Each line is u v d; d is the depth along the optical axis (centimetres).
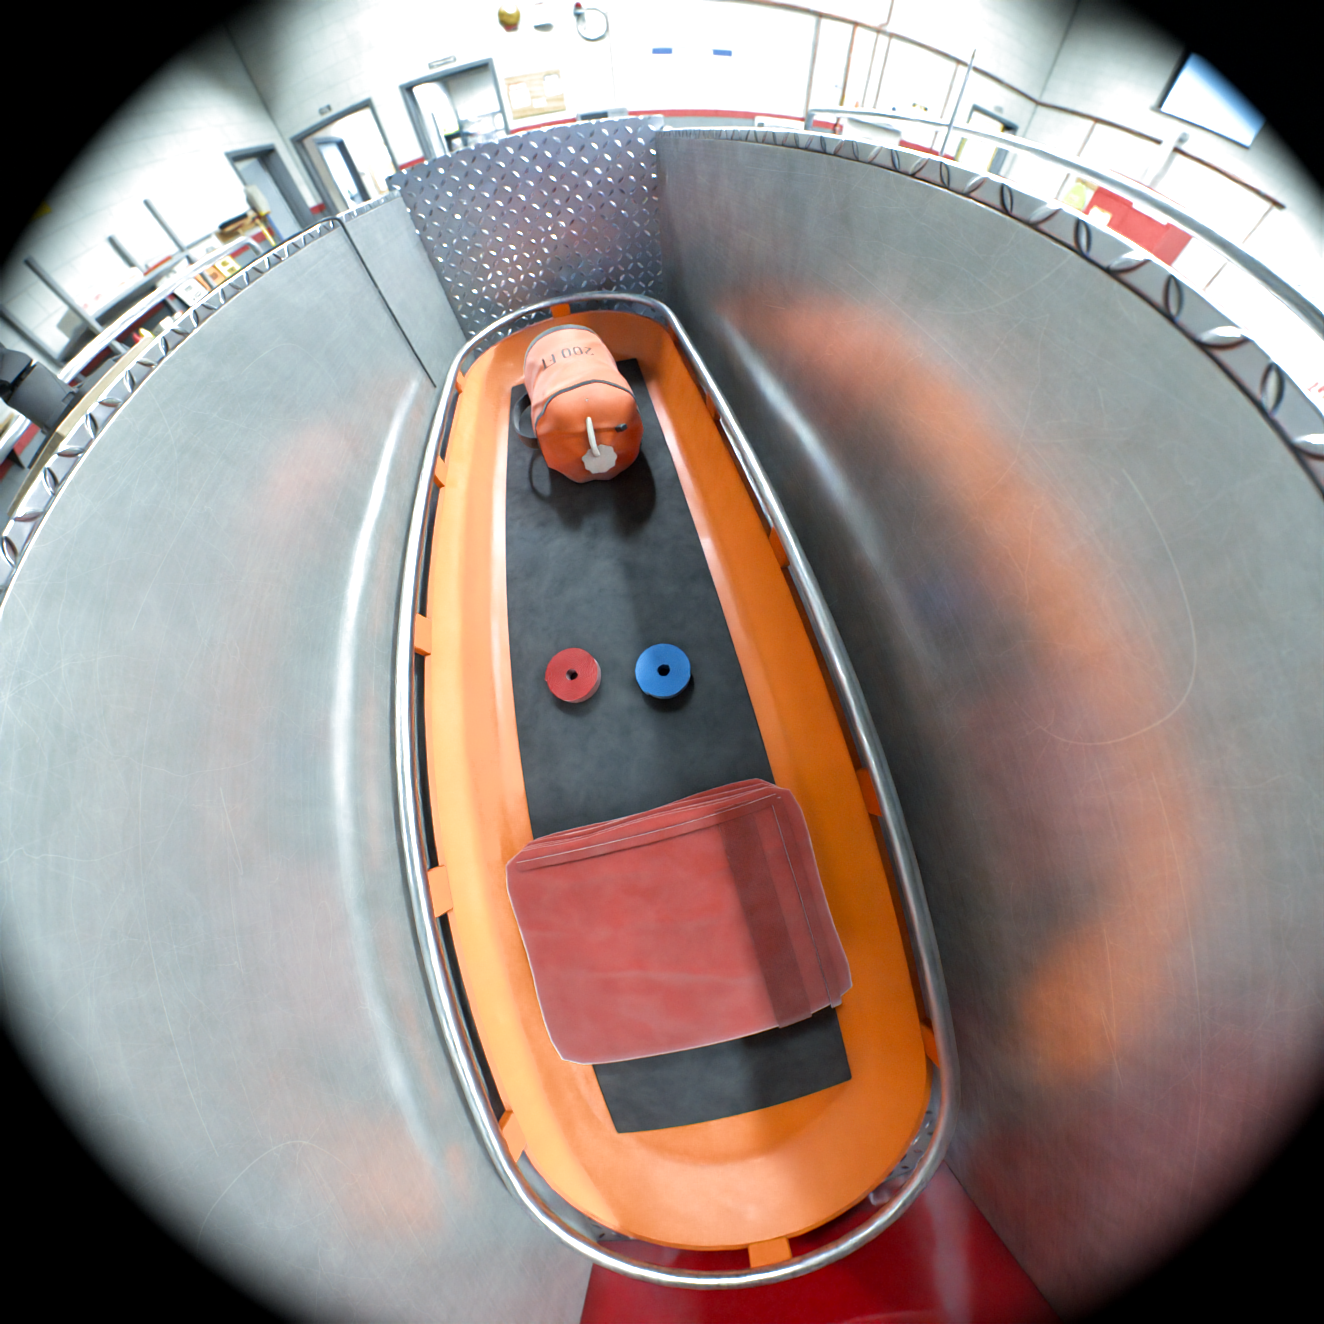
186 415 15.1
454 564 56.9
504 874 44.7
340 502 38.1
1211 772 8.7
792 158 21.9
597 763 52.1
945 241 14.8
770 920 36.5
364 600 41.6
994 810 25.8
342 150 167.5
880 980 35.9
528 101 161.8
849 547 42.4
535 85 147.4
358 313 38.7
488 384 80.5
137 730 11.5
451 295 73.5
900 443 28.4
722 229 42.4
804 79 165.9
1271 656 5.8
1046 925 19.2
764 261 36.5
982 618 24.8
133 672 11.8
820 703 46.3
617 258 78.5
